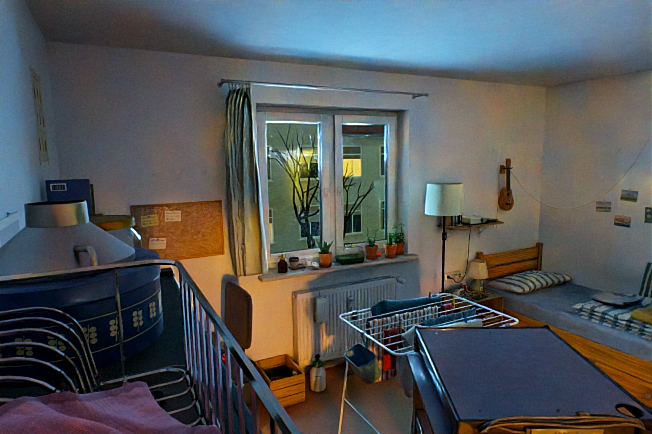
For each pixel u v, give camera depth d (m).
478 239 4.272
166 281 0.669
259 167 3.284
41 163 1.936
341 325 3.479
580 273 4.293
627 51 2.956
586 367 1.438
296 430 0.121
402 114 3.787
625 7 2.068
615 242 3.966
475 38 2.574
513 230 4.497
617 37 2.598
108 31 2.306
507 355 1.538
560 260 4.478
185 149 2.884
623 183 3.863
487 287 4.233
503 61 3.212
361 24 2.270
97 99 2.613
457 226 3.892
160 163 2.822
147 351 0.422
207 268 3.047
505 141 4.288
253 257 2.991
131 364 0.395
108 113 2.649
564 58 3.143
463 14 2.136
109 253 0.420
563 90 4.302
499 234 4.405
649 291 3.599
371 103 3.516
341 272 3.571
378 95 3.538
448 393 1.291
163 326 0.486
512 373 1.409
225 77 2.951
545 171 4.553
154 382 0.354
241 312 2.610
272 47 2.701
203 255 3.005
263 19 2.160
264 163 3.298
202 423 0.276
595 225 4.121
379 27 2.327
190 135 2.889
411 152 3.762
